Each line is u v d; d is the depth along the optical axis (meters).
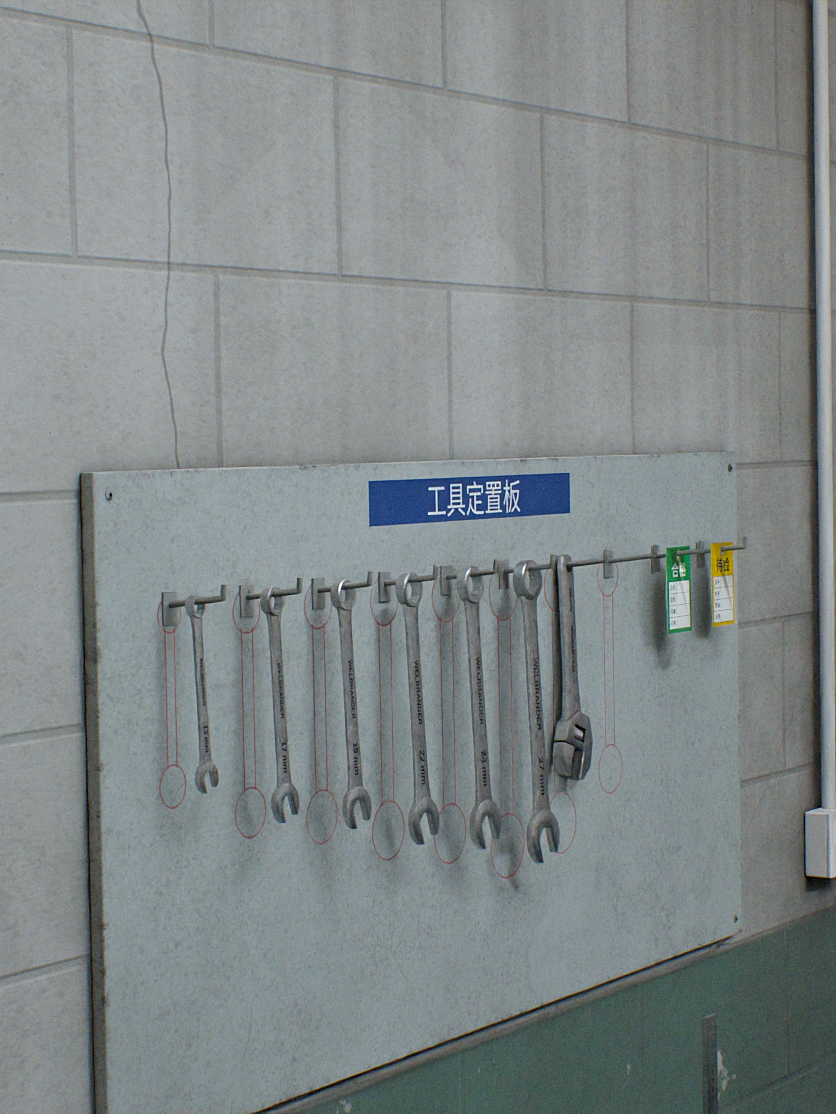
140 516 2.353
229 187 2.482
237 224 2.493
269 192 2.535
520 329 2.925
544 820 2.854
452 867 2.790
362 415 2.669
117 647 2.328
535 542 2.926
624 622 3.097
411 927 2.725
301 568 2.558
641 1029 3.175
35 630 2.261
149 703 2.366
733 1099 3.382
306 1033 2.572
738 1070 3.394
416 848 2.731
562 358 3.002
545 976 2.953
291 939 2.550
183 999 2.411
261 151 2.523
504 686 2.874
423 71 2.757
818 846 3.539
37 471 2.261
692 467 3.237
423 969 2.745
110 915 2.324
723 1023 3.357
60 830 2.291
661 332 3.200
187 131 2.429
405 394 2.735
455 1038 2.827
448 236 2.800
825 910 3.611
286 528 2.536
